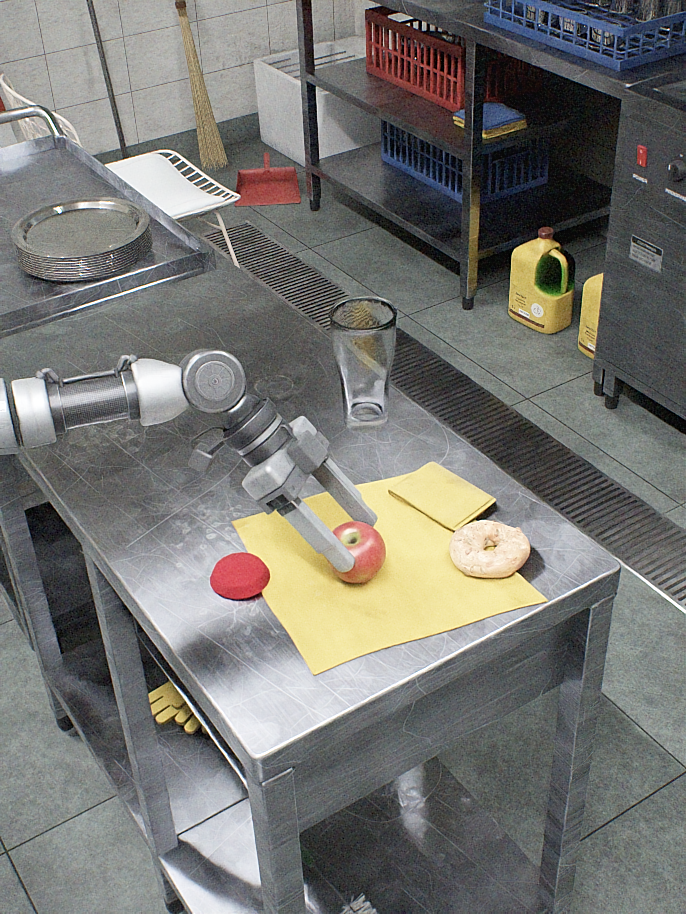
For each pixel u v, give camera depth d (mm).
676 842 2061
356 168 4017
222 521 1463
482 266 3798
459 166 3980
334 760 1296
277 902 1315
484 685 1392
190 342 1812
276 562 1396
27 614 2119
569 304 3422
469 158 3277
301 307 3624
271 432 1275
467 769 2202
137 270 2053
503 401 3175
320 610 1329
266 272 3811
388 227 4050
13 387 1212
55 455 1587
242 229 4071
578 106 3534
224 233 3206
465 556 1355
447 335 3461
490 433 3059
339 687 1237
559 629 1424
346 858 1852
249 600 1348
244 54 4539
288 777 1208
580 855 2046
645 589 2573
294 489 1268
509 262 3813
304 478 1288
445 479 1496
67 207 2157
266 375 1729
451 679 1287
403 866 1836
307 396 1681
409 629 1300
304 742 1193
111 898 2011
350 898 1795
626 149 2686
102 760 2024
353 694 1229
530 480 2891
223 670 1262
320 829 1896
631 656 2416
